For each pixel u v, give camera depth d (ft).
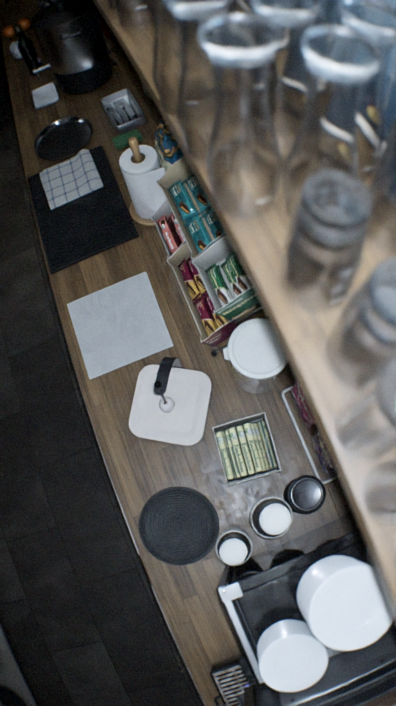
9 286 8.160
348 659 2.278
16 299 8.058
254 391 4.133
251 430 3.822
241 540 2.964
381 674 1.872
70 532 6.746
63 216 4.879
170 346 4.332
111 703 5.800
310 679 2.062
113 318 4.474
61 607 6.381
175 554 3.753
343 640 1.960
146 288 4.533
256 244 1.694
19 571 6.606
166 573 3.726
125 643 6.132
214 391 4.169
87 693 5.879
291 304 1.610
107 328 4.449
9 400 7.491
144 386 4.185
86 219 4.829
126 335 4.408
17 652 6.163
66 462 7.088
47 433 7.258
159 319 4.423
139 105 5.369
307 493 3.478
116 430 4.149
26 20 6.287
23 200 8.763
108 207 4.860
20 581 6.553
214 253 3.684
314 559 2.625
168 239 4.348
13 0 7.088
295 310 1.602
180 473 3.981
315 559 2.624
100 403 4.238
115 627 6.226
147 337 4.381
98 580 6.482
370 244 1.653
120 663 6.027
